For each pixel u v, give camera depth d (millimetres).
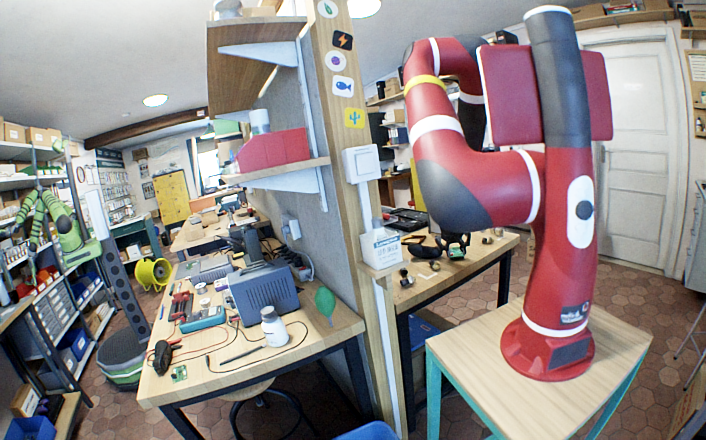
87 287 1914
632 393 745
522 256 2478
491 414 341
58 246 1534
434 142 460
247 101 1214
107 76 1514
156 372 537
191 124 4699
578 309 347
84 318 1645
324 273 963
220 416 1190
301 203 983
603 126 337
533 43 310
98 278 2205
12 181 944
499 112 364
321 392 1366
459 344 524
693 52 717
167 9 1092
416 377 1243
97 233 1287
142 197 5005
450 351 511
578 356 365
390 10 1835
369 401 845
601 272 1818
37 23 488
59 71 1014
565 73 286
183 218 5253
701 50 639
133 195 4627
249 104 1290
